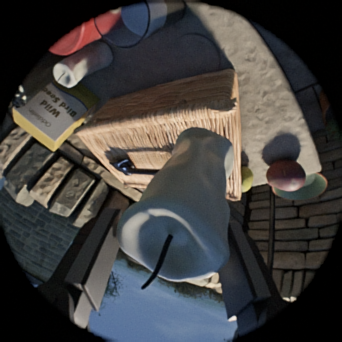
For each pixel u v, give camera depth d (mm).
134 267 8005
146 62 276
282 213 836
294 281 592
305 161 324
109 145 305
